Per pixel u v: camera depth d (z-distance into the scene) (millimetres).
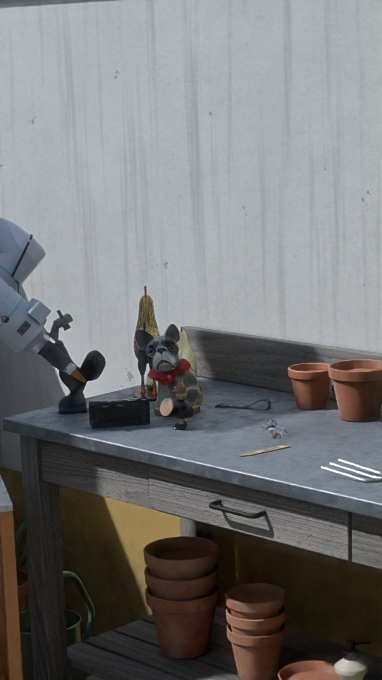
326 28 3458
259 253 3706
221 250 3793
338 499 2837
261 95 3624
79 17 4024
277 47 3567
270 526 3019
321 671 3388
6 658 3734
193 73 3768
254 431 3311
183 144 3829
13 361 4444
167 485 3211
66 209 4178
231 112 3699
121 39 3926
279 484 2936
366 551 2862
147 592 3607
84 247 4150
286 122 3583
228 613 3447
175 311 3941
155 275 3972
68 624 4019
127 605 4249
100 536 4285
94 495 4276
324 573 3714
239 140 3695
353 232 3494
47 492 3530
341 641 3709
